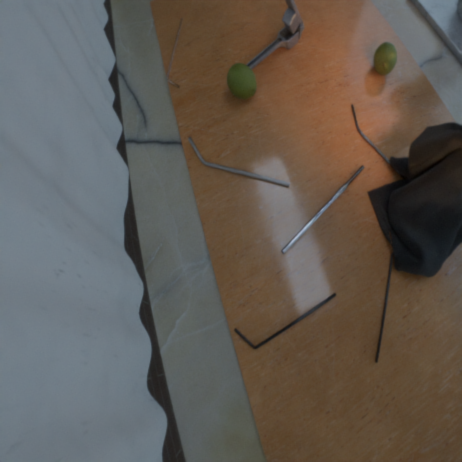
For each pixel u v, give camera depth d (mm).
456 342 394
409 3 686
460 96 569
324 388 384
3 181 168
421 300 419
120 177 469
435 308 414
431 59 609
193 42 624
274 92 564
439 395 371
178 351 410
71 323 217
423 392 373
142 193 498
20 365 154
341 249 453
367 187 489
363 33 632
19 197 181
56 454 164
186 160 514
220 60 599
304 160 509
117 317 335
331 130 531
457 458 343
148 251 462
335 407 375
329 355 400
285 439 364
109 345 278
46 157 261
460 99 566
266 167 505
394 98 560
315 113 545
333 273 440
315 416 372
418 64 603
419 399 371
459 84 582
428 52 618
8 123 209
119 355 300
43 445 160
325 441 360
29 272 190
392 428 360
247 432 371
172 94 570
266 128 534
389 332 406
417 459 345
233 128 535
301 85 570
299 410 376
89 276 281
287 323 417
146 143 534
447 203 417
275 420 373
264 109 549
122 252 419
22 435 151
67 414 196
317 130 531
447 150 354
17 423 150
